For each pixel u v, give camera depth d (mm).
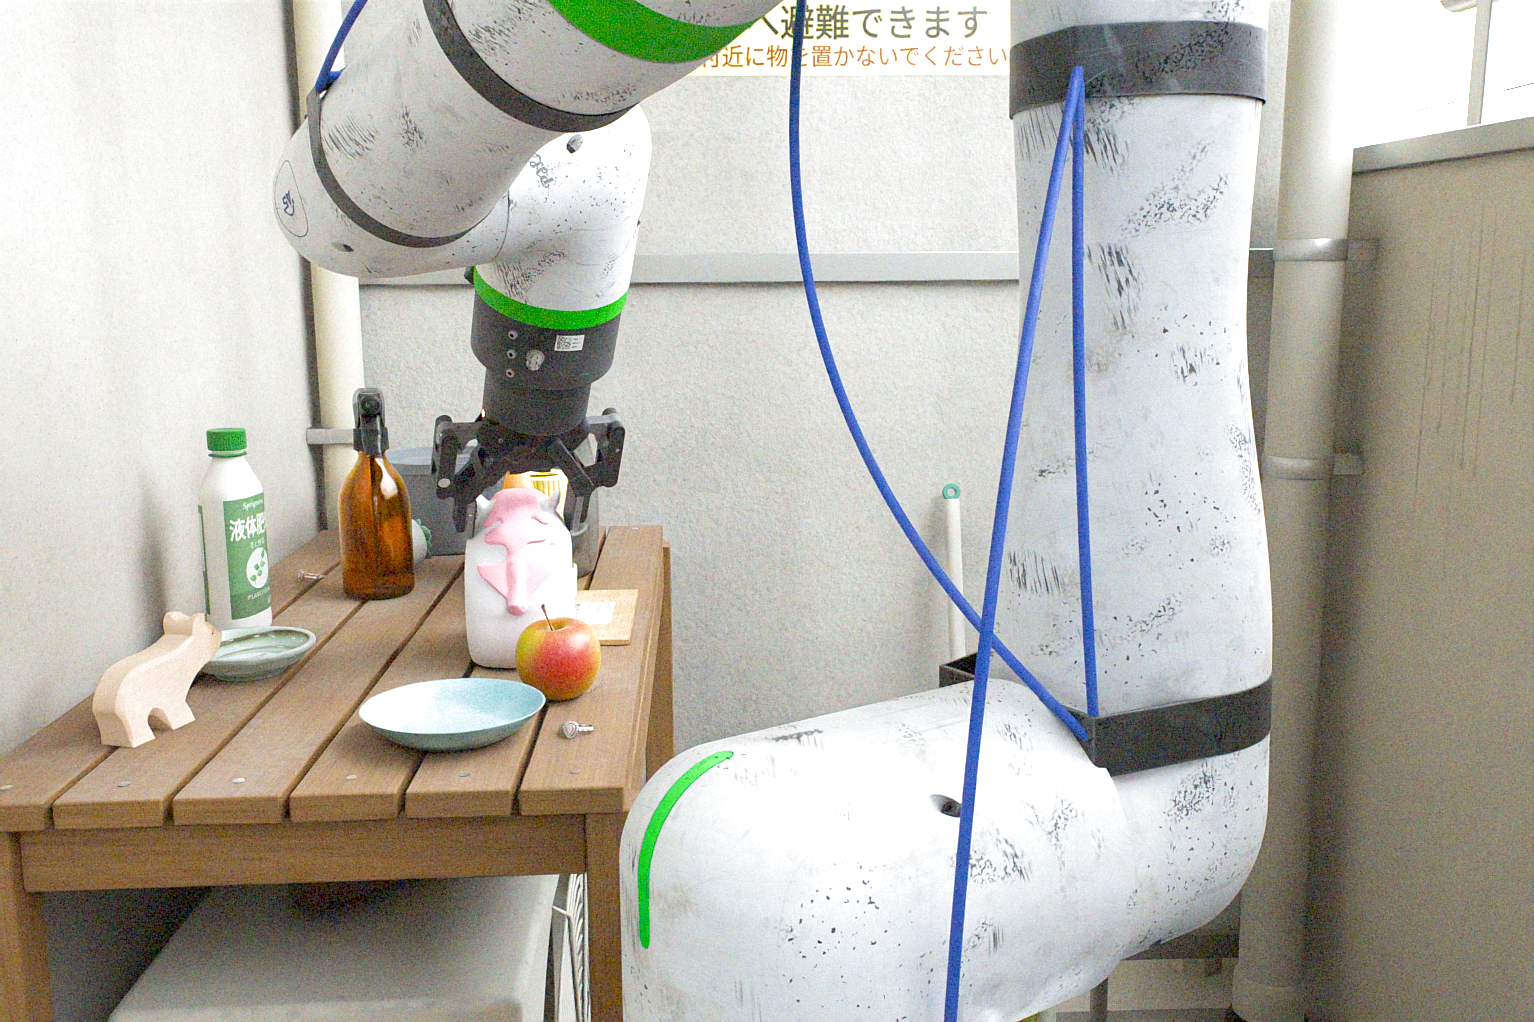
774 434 1739
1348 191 1601
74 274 1037
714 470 1743
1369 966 1684
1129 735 560
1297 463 1640
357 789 831
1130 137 553
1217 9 546
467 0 569
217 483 1142
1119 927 549
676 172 1679
